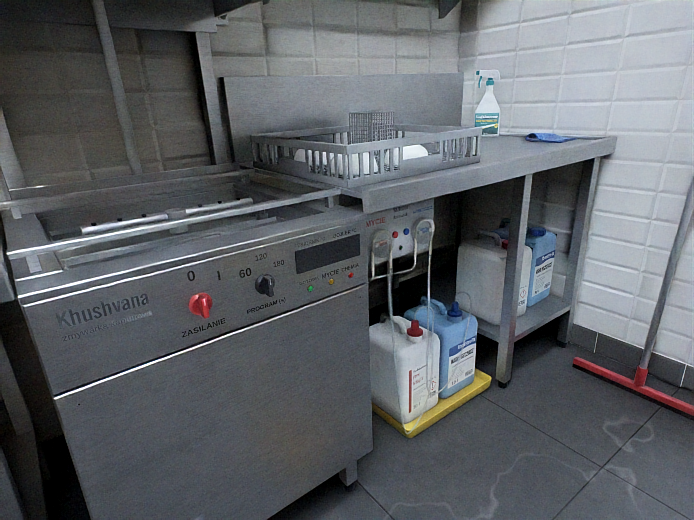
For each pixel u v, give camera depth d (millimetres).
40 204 1115
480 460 1380
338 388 1084
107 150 1300
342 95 1687
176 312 780
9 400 1233
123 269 717
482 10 1921
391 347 1467
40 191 1108
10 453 1207
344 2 1638
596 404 1600
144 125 1341
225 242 828
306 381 1013
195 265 778
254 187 1313
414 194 1062
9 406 1237
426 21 1895
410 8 1827
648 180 1589
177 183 1251
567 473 1327
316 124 1650
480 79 1884
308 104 1608
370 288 2114
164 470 850
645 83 1527
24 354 1312
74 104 1226
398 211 1128
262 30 1482
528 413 1566
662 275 1630
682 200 1527
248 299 862
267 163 1333
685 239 1548
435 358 1524
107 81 1258
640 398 1624
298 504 1260
